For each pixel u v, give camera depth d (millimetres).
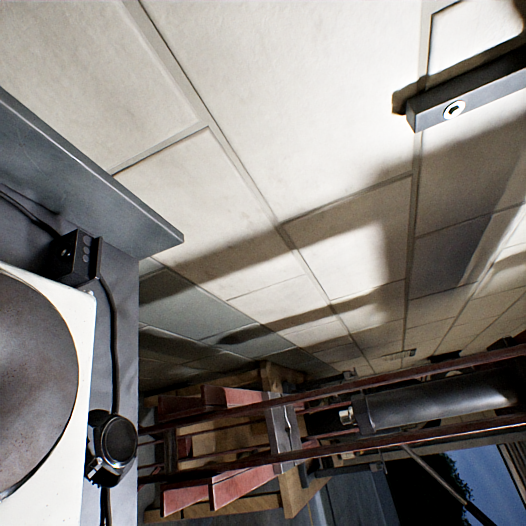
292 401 498
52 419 236
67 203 378
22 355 231
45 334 252
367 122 374
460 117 390
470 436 3328
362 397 740
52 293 287
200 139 354
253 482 590
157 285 646
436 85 345
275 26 269
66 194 366
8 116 276
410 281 882
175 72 291
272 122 352
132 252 491
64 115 306
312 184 455
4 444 203
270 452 777
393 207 540
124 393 401
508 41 315
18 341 231
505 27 302
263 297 800
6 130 287
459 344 2114
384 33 289
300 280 746
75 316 302
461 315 1355
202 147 364
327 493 4156
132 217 420
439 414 671
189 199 437
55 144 308
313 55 296
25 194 355
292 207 494
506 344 636
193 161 380
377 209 537
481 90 323
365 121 372
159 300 711
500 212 620
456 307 1222
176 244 492
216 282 679
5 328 226
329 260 677
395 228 604
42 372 240
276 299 828
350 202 506
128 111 313
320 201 493
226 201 454
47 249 364
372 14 274
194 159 378
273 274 692
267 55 289
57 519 231
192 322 875
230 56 284
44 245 362
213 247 555
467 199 558
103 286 423
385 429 1003
